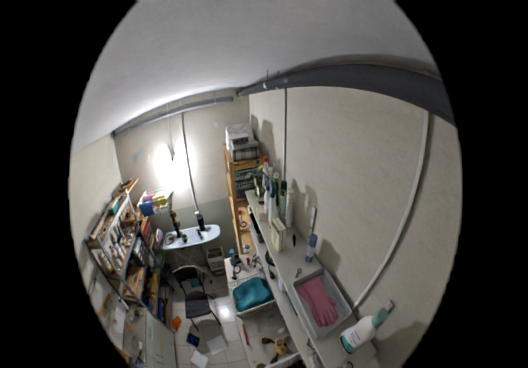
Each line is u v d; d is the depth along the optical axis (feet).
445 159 0.358
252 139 4.980
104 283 1.686
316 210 2.597
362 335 0.902
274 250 2.895
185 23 0.495
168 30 0.471
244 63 1.930
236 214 5.031
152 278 5.059
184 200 6.447
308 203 2.838
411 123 0.695
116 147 3.831
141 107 2.673
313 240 2.365
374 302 1.226
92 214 1.935
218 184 6.856
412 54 0.318
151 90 1.695
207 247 7.943
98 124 1.130
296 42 1.086
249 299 3.713
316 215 2.614
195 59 1.256
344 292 1.894
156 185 5.571
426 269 0.530
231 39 0.979
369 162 1.354
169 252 7.079
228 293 7.049
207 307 4.934
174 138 5.263
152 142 4.832
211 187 6.774
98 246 1.623
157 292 4.555
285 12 0.577
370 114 1.192
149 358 1.598
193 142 5.696
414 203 0.780
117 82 0.598
